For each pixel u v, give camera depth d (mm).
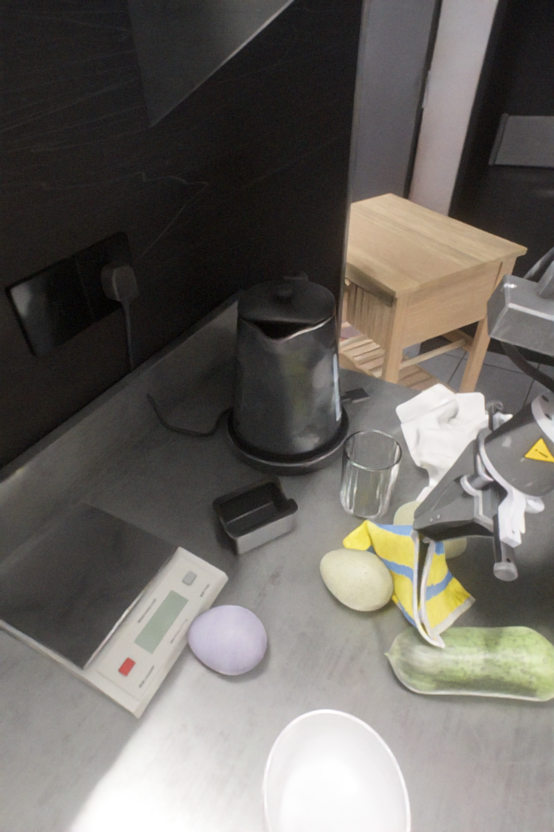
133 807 428
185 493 671
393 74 1800
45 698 492
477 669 450
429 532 449
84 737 466
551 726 458
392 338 1262
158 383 746
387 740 452
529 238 2062
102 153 571
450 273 1213
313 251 1106
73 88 521
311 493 661
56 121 516
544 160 1872
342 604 545
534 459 344
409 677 458
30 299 540
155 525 634
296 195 965
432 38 1726
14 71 471
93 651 491
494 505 367
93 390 673
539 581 557
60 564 565
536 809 419
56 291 564
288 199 944
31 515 619
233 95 726
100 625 509
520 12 1727
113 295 612
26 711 485
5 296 526
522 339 300
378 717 465
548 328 291
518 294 300
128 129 591
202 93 673
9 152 486
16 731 474
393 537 499
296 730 351
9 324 539
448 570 543
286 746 356
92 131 552
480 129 1943
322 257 1157
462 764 439
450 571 569
